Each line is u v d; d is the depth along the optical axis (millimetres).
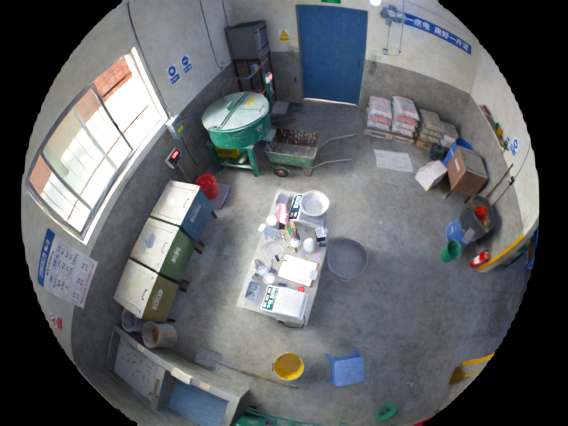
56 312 985
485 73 1731
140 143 2184
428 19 1800
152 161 2364
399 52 2655
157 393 1468
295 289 1737
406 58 2733
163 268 2062
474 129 2629
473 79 2258
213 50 2752
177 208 2357
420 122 3408
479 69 1905
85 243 1572
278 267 1850
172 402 1599
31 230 791
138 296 1842
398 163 3308
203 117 2812
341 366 1620
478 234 1917
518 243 1302
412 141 3431
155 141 2326
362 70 3439
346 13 2537
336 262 2600
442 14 1449
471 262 2241
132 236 2243
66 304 1194
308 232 1990
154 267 2004
